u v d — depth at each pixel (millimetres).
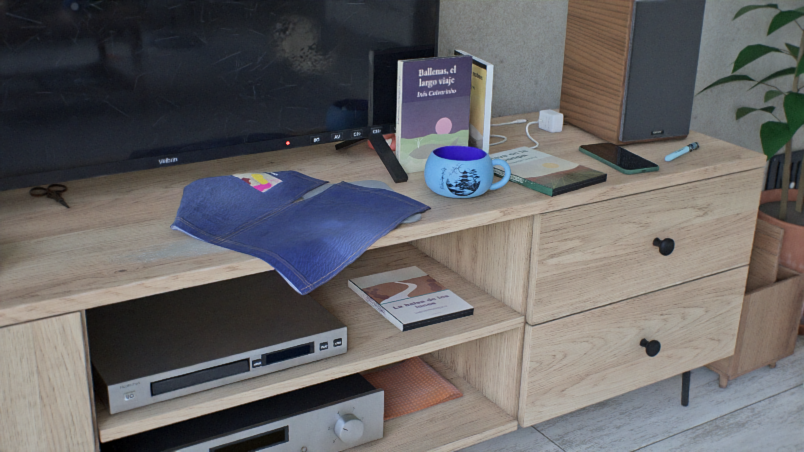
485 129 1735
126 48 1411
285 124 1586
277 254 1337
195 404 1361
